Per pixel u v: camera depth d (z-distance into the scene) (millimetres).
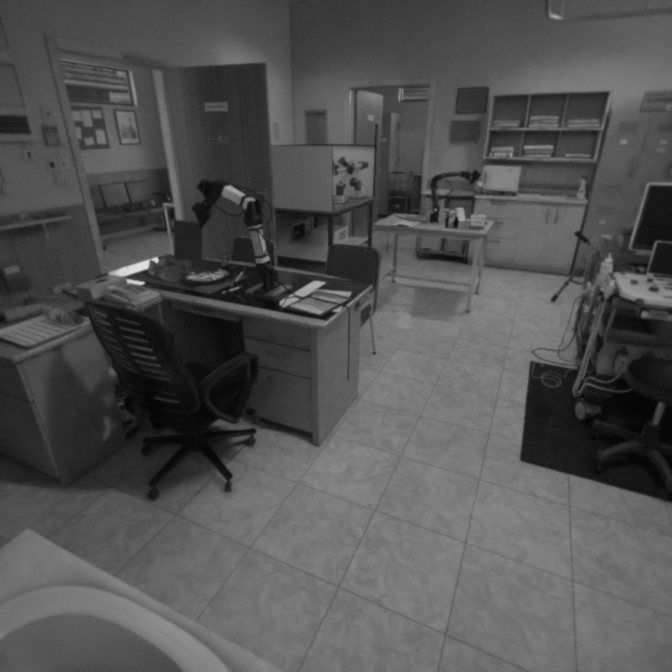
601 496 2011
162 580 1626
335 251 3086
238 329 2895
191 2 4273
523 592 1587
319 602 1551
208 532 1823
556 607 1537
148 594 1577
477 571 1663
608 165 4567
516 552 1740
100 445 2183
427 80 5365
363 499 1991
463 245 5605
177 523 1865
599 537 1806
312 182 4580
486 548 1756
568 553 1736
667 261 2252
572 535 1814
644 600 1561
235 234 4558
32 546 888
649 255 2834
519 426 2494
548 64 4814
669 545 1771
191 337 2685
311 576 1643
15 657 734
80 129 6120
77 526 1849
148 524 1860
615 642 1431
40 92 3185
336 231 5543
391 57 5448
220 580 1627
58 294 2378
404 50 5357
